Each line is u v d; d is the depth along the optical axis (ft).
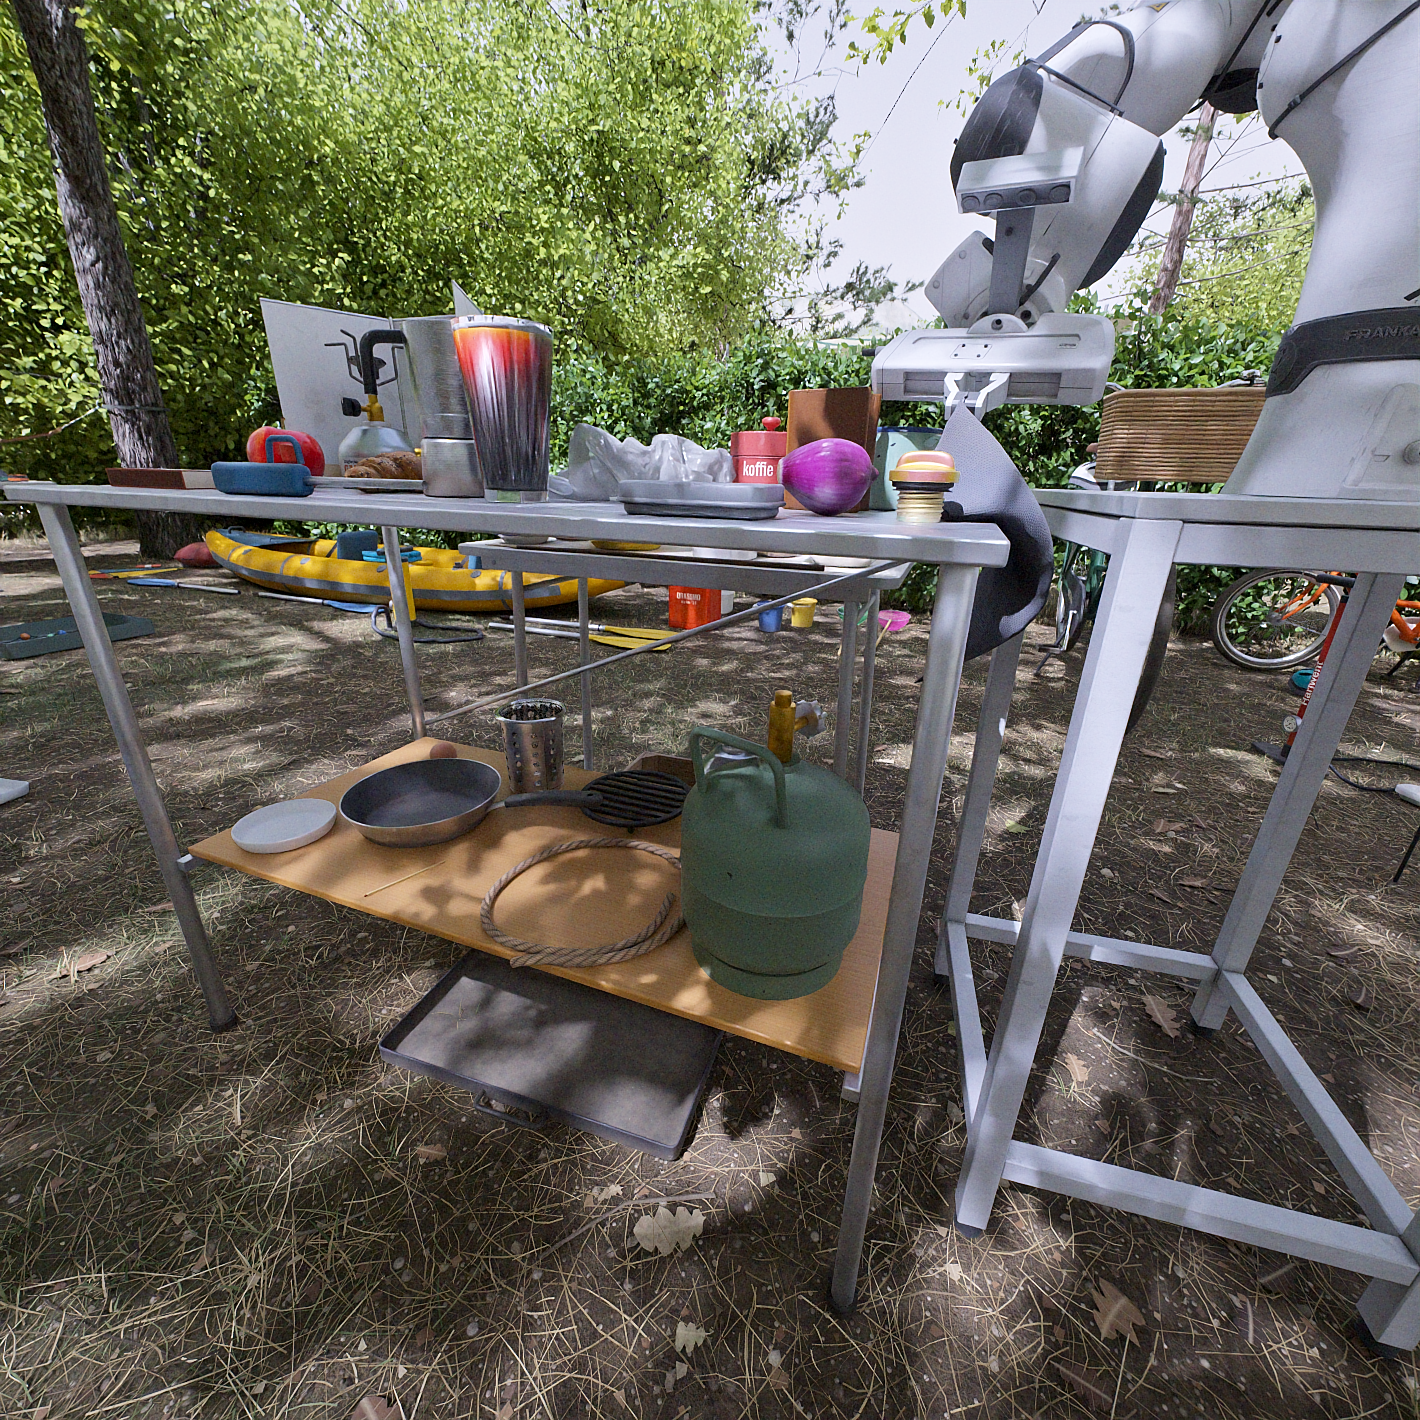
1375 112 1.520
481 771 3.334
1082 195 1.782
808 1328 2.089
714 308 30.133
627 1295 2.154
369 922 3.882
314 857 2.767
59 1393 1.899
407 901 2.503
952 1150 2.662
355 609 12.072
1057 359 1.707
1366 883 4.583
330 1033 3.120
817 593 3.174
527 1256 2.251
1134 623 1.510
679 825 3.101
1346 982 3.644
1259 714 7.988
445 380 2.074
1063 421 11.564
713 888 1.960
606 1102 2.798
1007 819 5.306
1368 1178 2.155
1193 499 1.397
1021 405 11.656
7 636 9.522
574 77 21.071
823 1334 2.076
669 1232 2.333
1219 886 4.477
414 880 2.632
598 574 3.581
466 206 21.612
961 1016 2.763
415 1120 2.723
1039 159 1.588
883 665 9.616
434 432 2.145
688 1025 3.202
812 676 9.021
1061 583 10.906
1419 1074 3.075
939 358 1.855
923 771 1.399
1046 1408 1.924
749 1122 2.745
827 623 12.331
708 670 9.162
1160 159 1.737
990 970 3.619
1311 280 1.736
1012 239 1.731
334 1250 2.227
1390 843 5.116
